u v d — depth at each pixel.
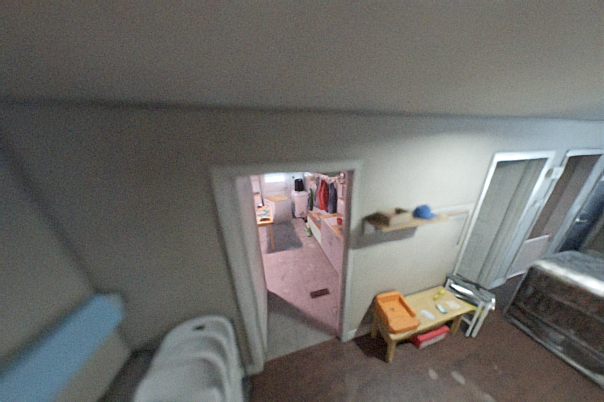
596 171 2.192
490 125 1.396
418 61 0.482
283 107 0.902
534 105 1.048
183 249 1.020
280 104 0.846
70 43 0.360
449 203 1.575
